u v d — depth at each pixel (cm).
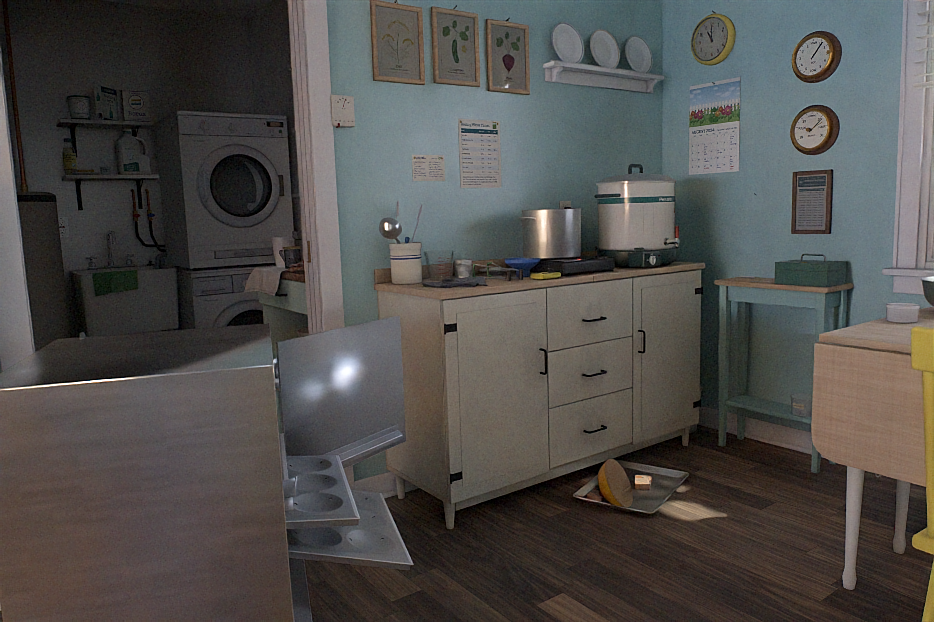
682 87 343.2
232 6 412.7
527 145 304.7
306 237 257.9
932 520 134.3
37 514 117.3
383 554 145.0
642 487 274.7
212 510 125.7
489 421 246.6
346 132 254.2
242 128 378.3
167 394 121.0
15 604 118.0
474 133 287.3
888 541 225.2
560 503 265.3
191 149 364.2
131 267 404.7
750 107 314.8
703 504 259.6
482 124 289.2
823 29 284.1
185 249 373.5
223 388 123.7
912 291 266.1
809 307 279.9
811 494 264.5
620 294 280.8
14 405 114.2
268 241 393.3
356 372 201.2
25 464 115.8
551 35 306.8
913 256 264.3
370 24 255.7
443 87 276.7
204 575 126.8
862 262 281.9
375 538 154.3
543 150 310.3
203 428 123.5
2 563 116.6
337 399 195.4
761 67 308.2
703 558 219.6
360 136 257.6
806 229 298.1
